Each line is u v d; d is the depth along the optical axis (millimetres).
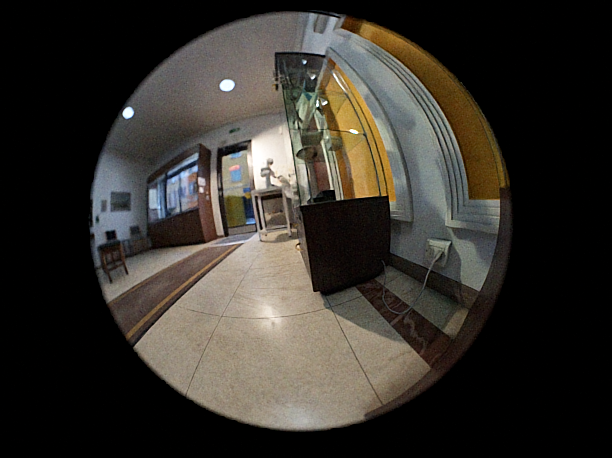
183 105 779
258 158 2304
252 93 1398
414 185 309
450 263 159
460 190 113
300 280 560
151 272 468
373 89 261
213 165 2157
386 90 206
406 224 384
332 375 95
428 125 135
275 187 1518
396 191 402
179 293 355
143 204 1454
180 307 261
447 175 144
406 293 272
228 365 102
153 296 220
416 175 287
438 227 224
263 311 352
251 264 821
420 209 301
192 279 538
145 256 912
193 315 250
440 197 203
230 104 1494
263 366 127
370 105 331
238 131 2146
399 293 290
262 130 2233
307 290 470
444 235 197
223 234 2354
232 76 764
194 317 241
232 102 1458
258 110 2015
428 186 245
